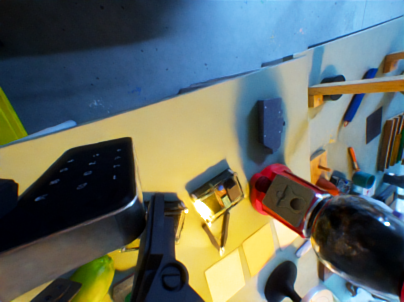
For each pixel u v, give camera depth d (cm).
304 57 41.7
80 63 90.8
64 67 88.5
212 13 115.2
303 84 43.7
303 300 48.3
